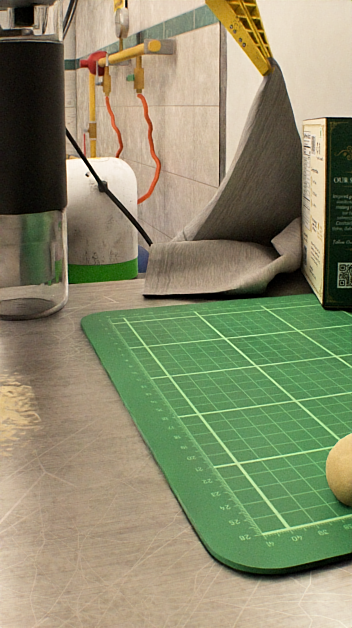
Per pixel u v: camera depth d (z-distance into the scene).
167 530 0.243
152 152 2.235
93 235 1.085
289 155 0.596
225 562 0.223
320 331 0.449
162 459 0.288
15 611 0.199
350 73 1.115
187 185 1.992
